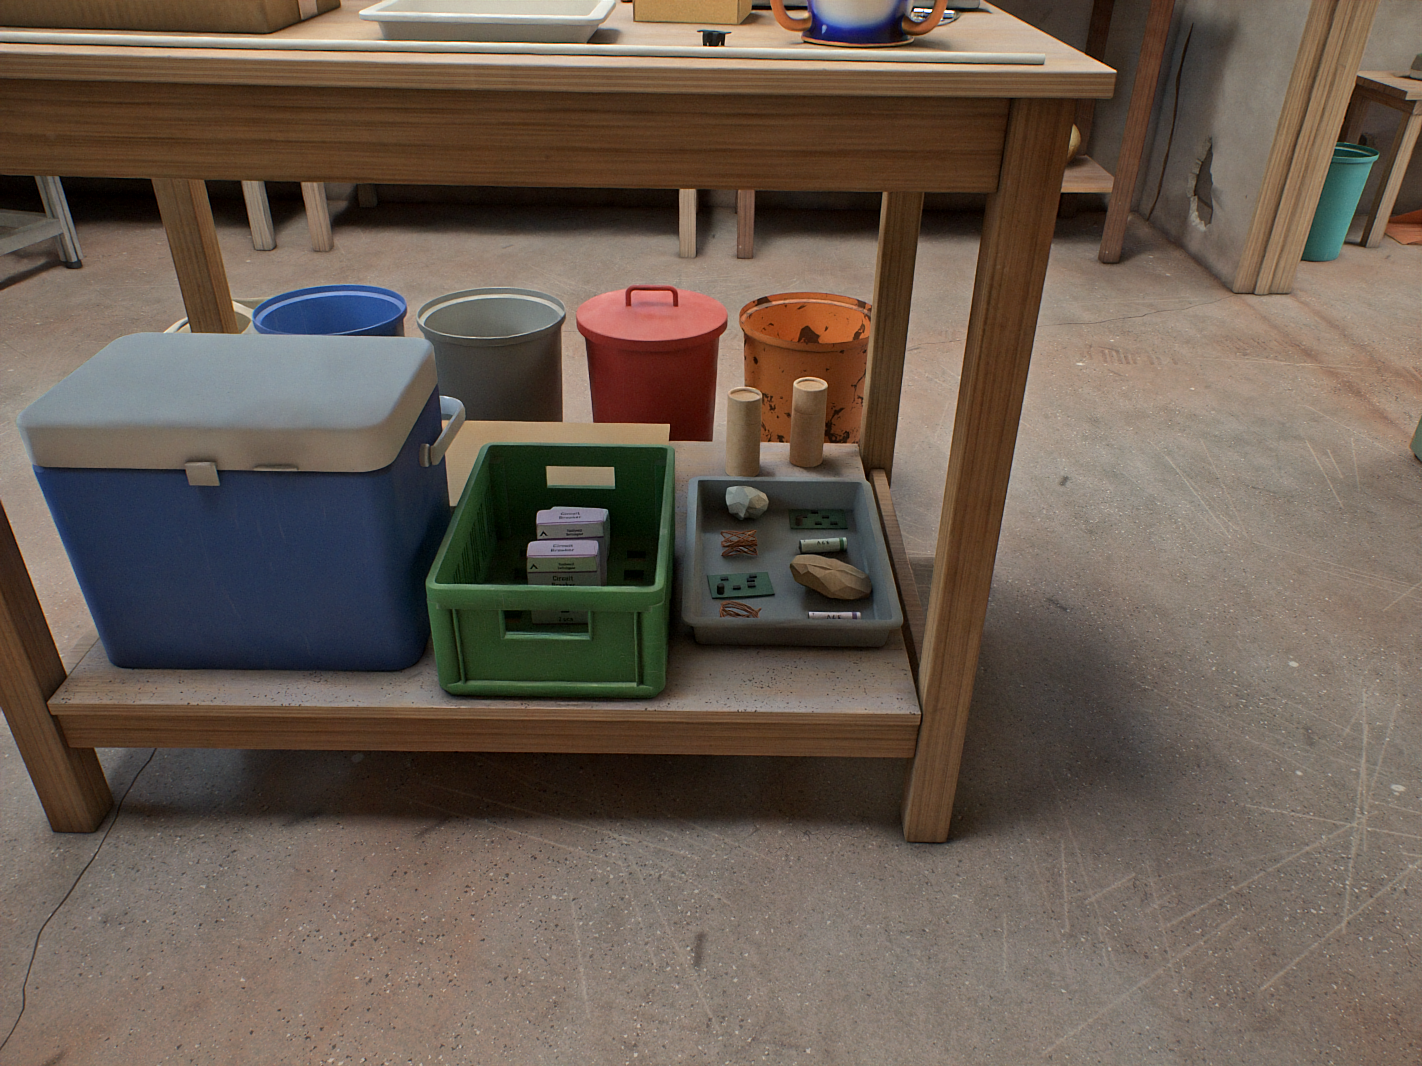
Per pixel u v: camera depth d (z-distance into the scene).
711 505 1.576
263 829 1.315
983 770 1.416
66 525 1.148
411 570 1.214
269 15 0.948
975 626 1.141
